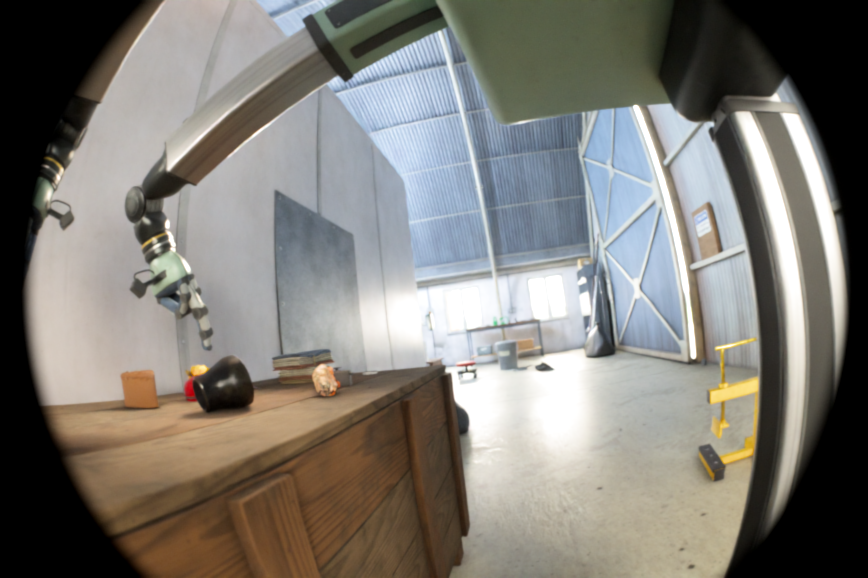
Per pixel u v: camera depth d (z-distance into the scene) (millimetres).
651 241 4393
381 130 6996
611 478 1399
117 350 658
